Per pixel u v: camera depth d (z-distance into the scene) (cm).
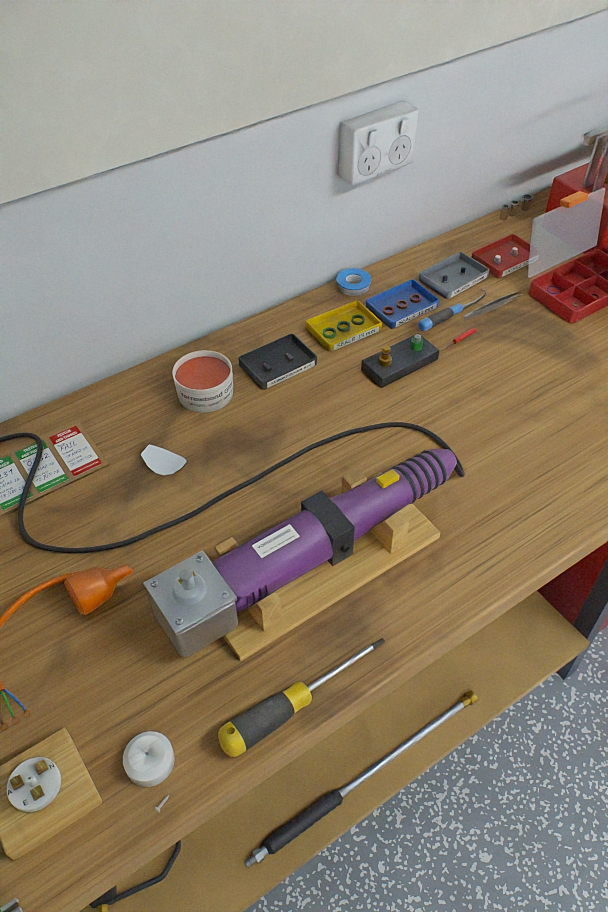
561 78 133.2
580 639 163.9
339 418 109.4
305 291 129.3
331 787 144.1
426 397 112.1
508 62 123.5
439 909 148.8
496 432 107.5
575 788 163.4
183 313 116.8
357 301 124.3
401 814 160.0
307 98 103.6
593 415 109.6
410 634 87.2
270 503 99.5
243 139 103.8
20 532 95.9
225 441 106.5
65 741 76.8
